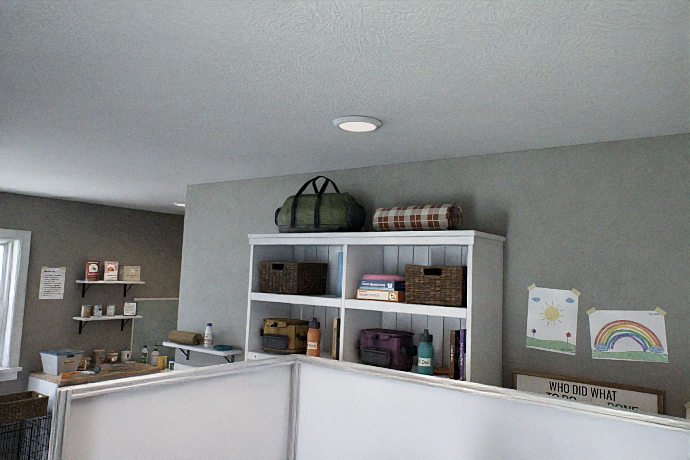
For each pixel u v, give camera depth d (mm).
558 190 2337
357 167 2979
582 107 1819
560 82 1599
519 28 1267
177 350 3758
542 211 2368
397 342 2399
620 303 2157
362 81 1648
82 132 2441
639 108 1811
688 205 2054
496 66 1495
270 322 2839
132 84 1765
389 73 1575
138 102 1956
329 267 3016
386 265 2796
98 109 2067
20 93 1915
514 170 2459
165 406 1820
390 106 1881
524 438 1733
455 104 1833
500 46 1367
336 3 1181
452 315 2207
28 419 4641
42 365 4899
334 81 1658
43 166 3352
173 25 1323
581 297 2243
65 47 1489
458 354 2327
